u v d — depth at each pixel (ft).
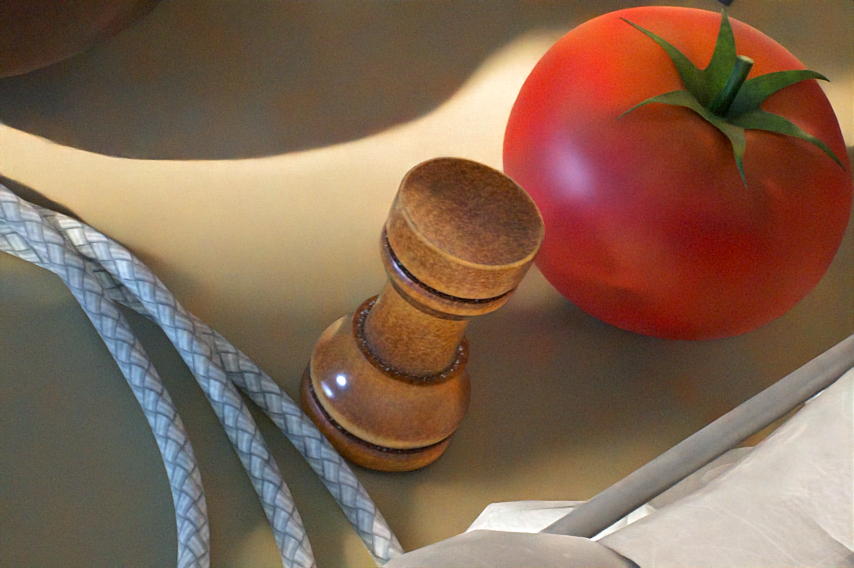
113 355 0.960
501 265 0.877
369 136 1.142
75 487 0.911
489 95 1.203
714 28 1.057
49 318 0.974
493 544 0.342
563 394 1.052
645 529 0.362
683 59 1.031
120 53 1.121
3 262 0.988
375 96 1.168
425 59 1.207
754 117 1.026
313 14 1.201
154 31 1.143
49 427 0.929
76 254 0.972
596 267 1.008
